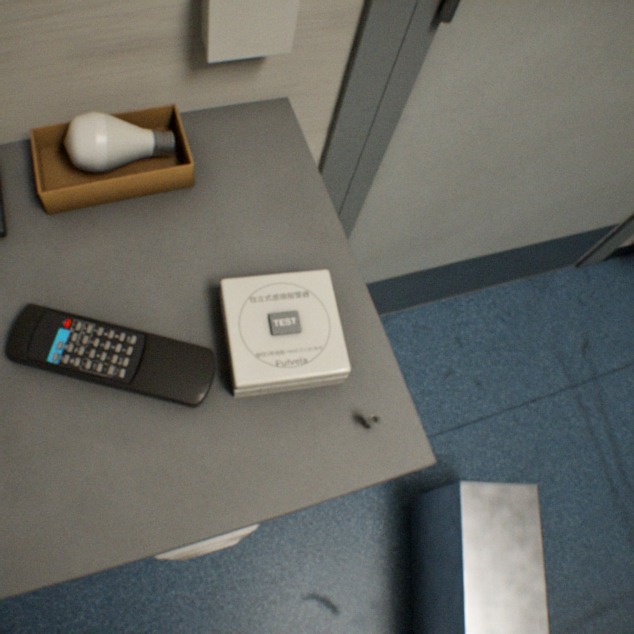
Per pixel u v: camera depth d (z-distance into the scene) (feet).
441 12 1.948
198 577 4.042
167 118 1.940
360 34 1.982
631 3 2.275
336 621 4.055
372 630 4.063
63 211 1.785
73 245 1.749
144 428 1.555
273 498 1.531
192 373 1.579
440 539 3.786
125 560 1.408
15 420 1.506
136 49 1.766
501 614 3.282
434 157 2.965
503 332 5.282
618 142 3.468
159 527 1.455
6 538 1.381
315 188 1.976
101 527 1.432
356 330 1.776
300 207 1.933
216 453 1.558
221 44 1.714
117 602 3.884
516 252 4.747
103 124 1.710
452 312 5.285
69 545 1.400
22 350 1.527
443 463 4.678
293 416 1.634
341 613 4.083
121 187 1.778
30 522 1.407
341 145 2.547
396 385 1.721
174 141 1.862
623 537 4.631
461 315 5.287
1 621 3.703
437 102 2.536
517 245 4.612
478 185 3.416
